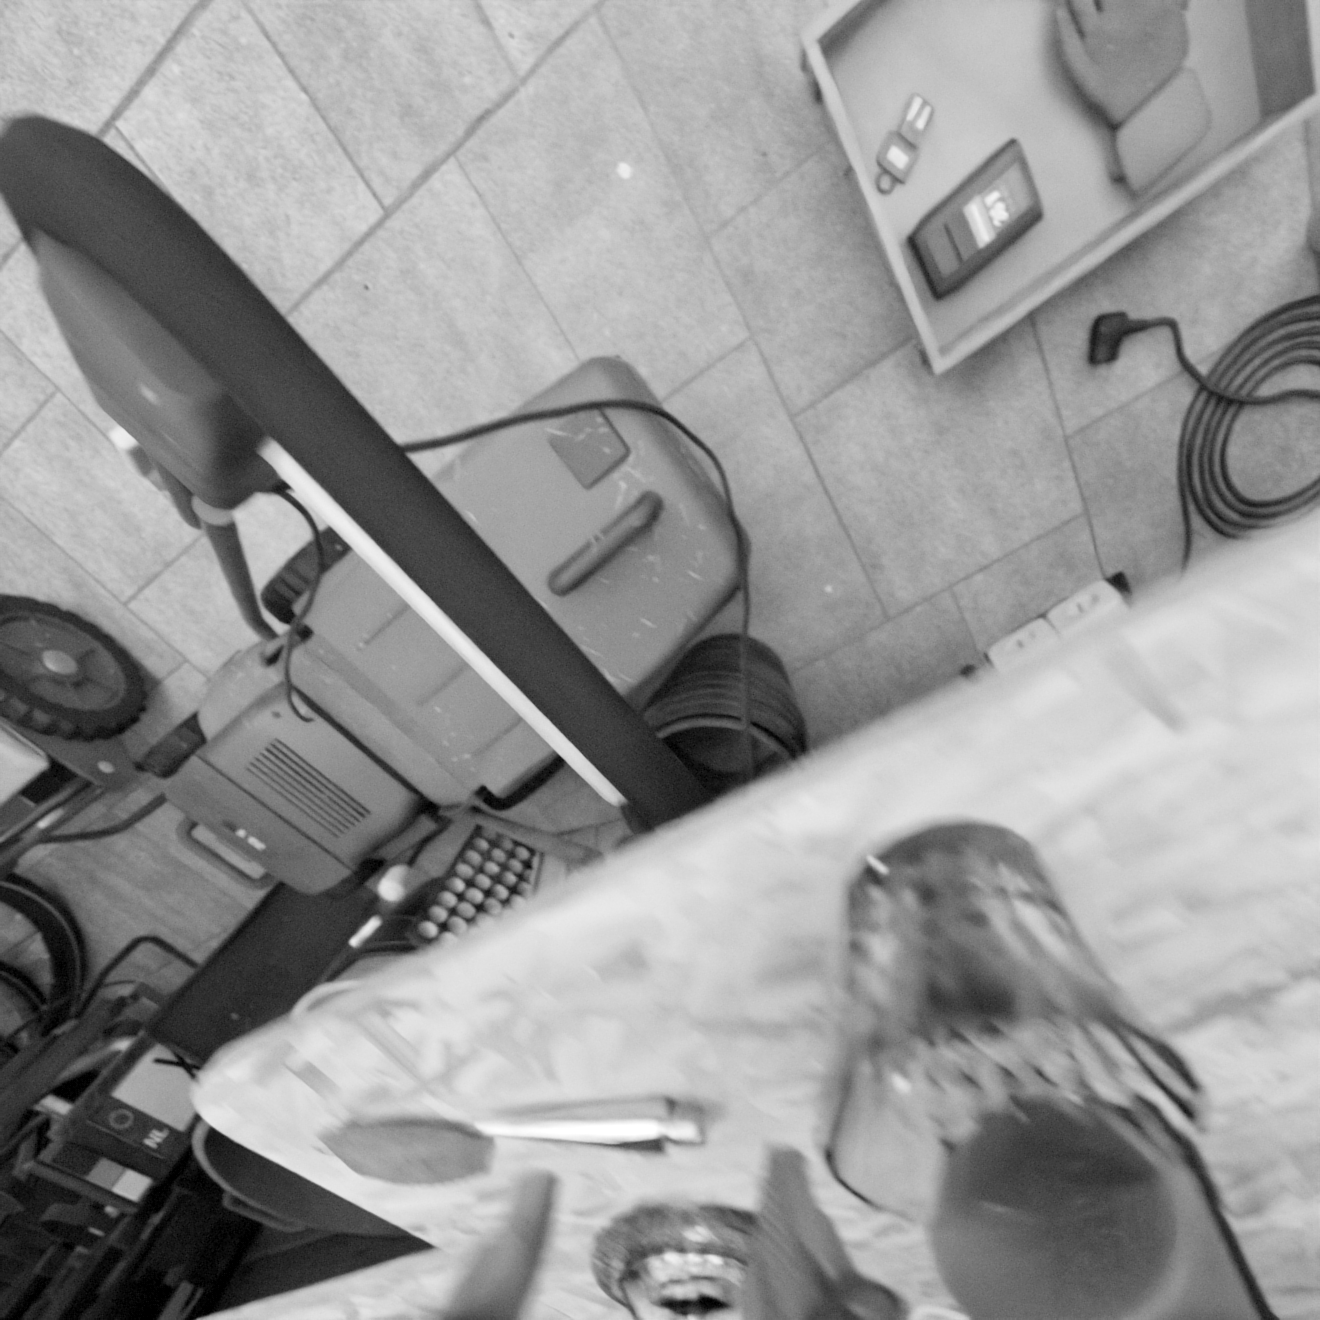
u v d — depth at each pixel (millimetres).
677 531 762
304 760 966
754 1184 369
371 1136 333
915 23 723
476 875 1293
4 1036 1804
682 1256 376
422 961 281
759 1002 280
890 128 769
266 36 745
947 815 224
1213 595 181
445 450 979
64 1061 1076
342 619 783
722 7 728
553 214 828
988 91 751
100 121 785
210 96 772
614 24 736
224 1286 1405
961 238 778
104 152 210
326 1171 366
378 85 765
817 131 783
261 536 1052
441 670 823
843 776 215
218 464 288
